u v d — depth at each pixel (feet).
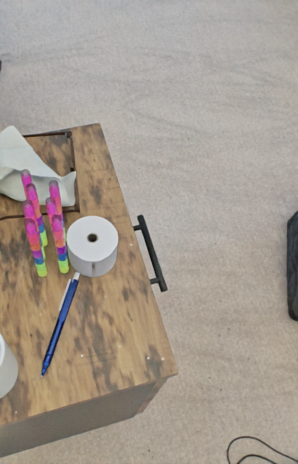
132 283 2.235
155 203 4.629
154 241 4.452
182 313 4.173
